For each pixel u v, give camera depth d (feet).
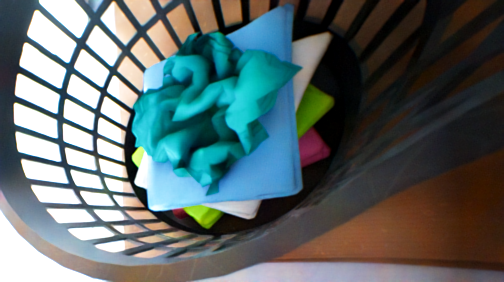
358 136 0.823
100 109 1.228
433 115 0.468
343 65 0.980
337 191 0.359
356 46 0.927
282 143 0.869
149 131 1.050
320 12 1.097
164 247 0.796
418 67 0.694
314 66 0.914
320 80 1.052
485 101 0.325
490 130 0.322
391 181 0.338
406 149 0.336
